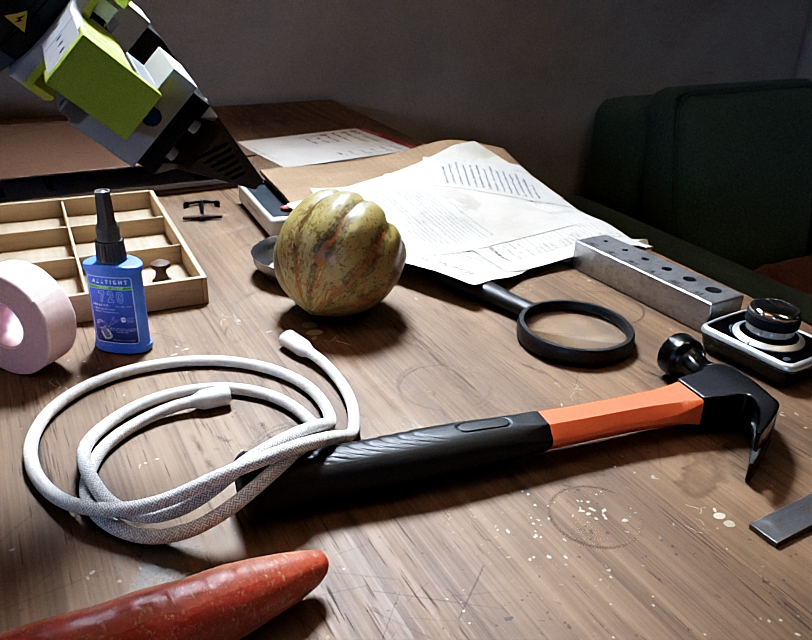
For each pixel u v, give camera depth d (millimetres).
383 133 1140
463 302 619
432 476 399
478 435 408
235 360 508
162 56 308
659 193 1528
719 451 449
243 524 378
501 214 760
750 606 343
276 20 1267
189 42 1217
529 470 426
